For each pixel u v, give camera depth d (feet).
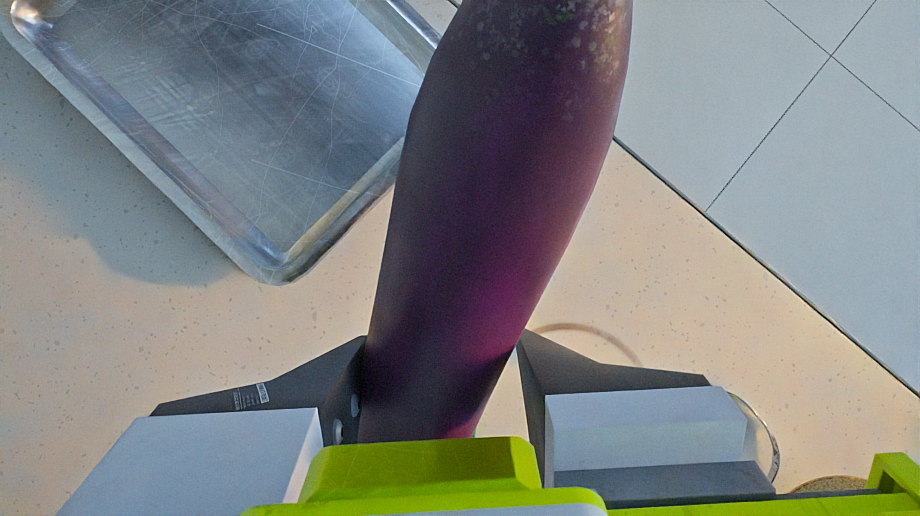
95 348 0.917
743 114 3.937
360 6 0.955
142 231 0.931
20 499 0.898
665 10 3.952
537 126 0.360
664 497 0.335
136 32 0.936
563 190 0.398
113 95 0.925
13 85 0.934
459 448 0.277
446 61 0.370
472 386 0.493
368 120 0.948
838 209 3.932
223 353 0.927
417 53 0.949
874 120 3.983
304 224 0.932
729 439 0.354
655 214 0.977
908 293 3.923
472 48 0.351
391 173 0.898
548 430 0.373
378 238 0.950
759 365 0.970
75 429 0.908
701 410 0.358
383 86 0.952
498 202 0.394
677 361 0.964
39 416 0.906
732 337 0.971
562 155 0.376
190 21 0.942
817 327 0.979
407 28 0.927
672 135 3.903
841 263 3.911
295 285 0.939
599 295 0.963
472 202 0.397
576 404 0.369
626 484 0.346
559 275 0.962
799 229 3.910
